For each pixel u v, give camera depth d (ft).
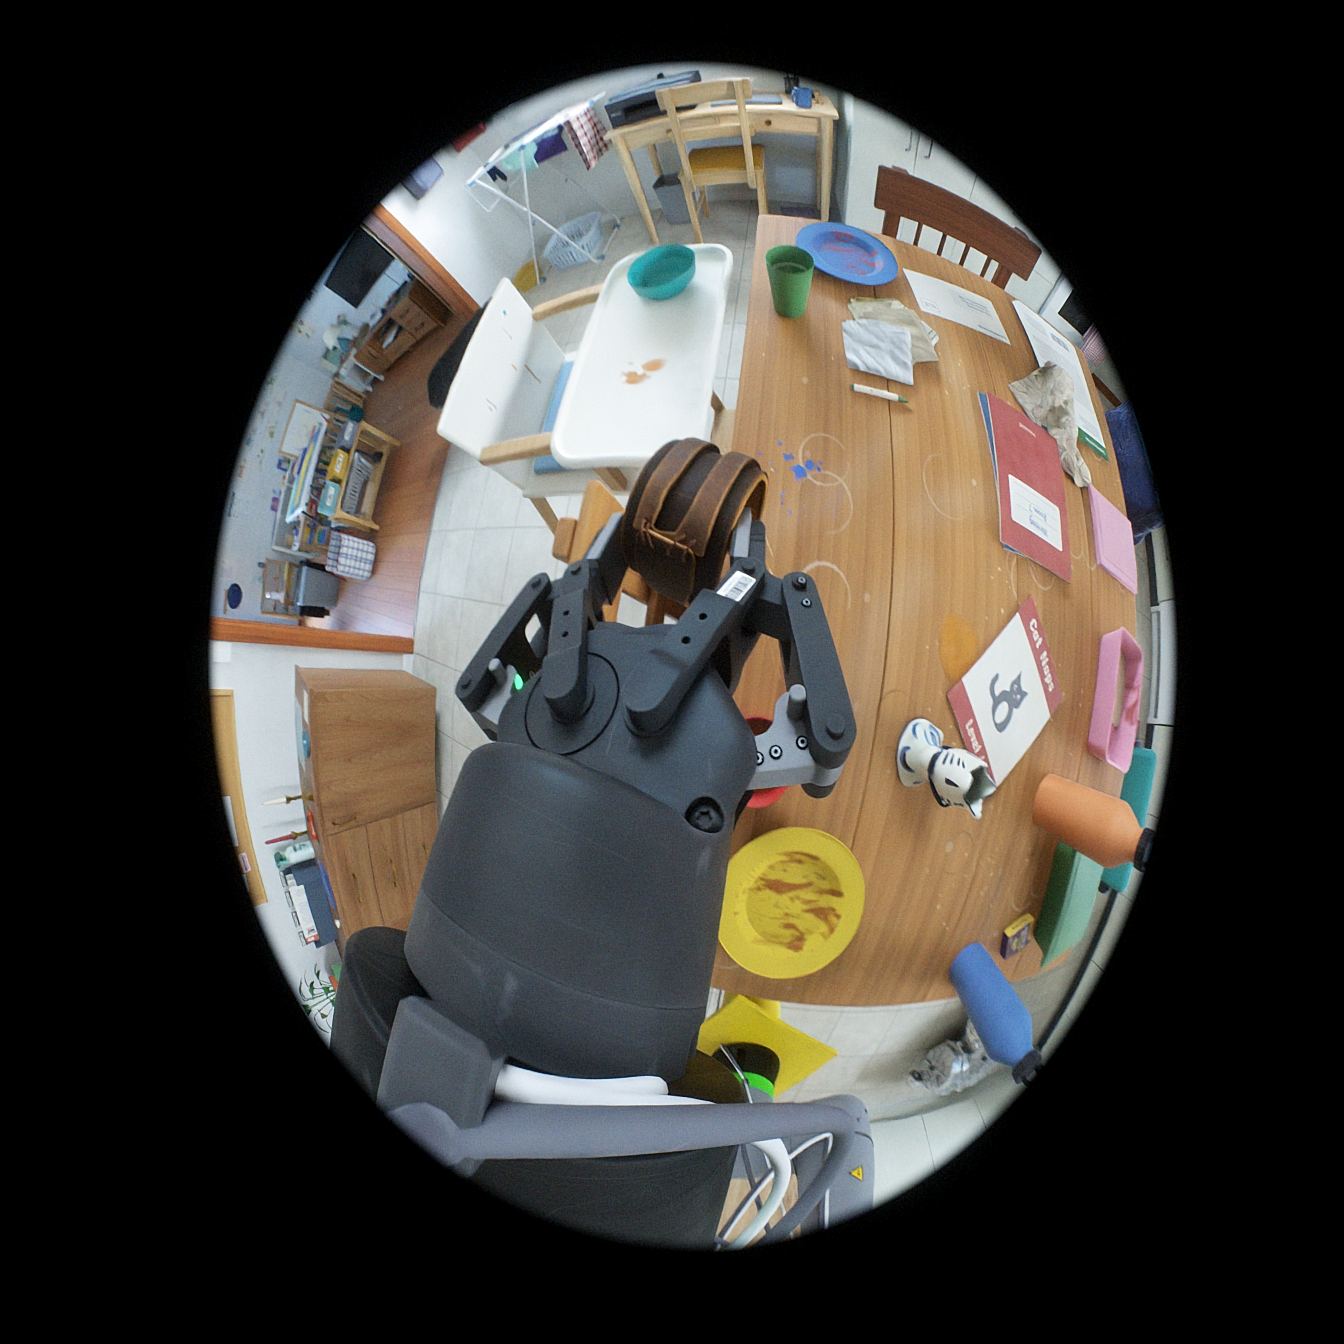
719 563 0.462
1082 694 0.898
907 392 1.168
